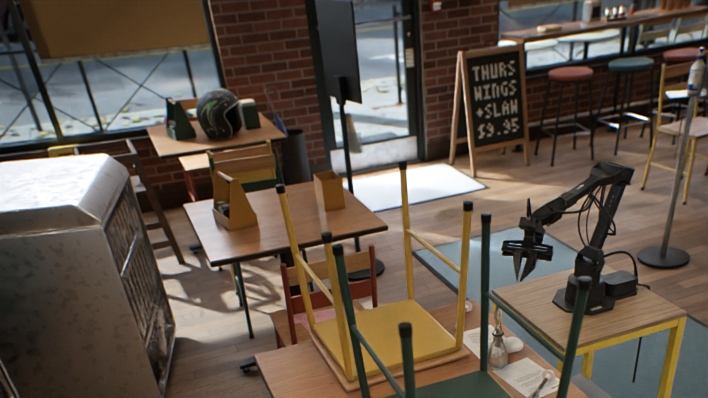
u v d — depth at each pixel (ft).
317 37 17.541
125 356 9.726
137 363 9.822
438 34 18.482
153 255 11.433
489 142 18.530
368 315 7.017
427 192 17.853
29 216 8.499
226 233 9.489
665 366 7.677
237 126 14.013
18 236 8.568
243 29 16.604
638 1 20.489
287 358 6.624
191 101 16.052
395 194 17.880
